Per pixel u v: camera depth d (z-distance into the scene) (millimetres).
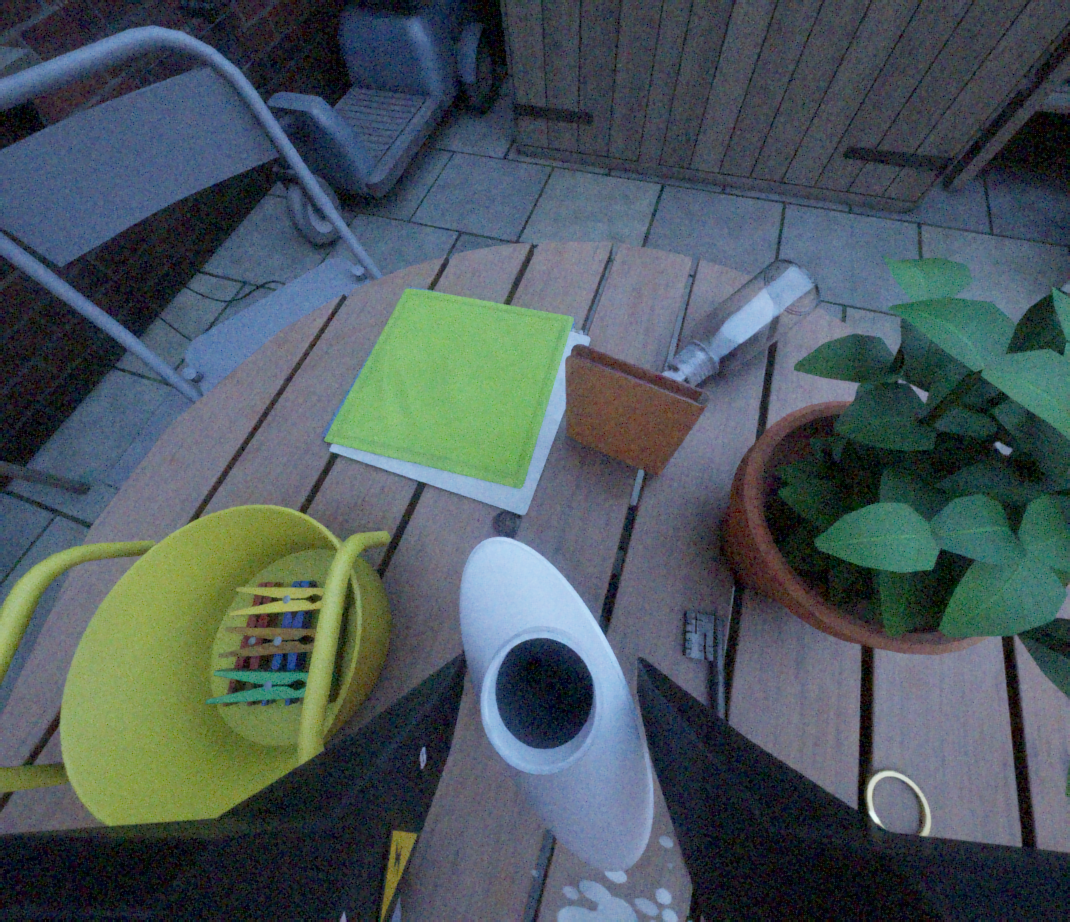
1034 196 1367
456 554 276
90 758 184
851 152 1260
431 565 274
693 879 74
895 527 107
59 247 554
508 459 297
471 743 232
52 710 250
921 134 1172
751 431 301
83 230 562
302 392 337
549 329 344
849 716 227
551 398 318
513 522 272
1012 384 96
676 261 374
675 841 210
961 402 124
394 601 265
